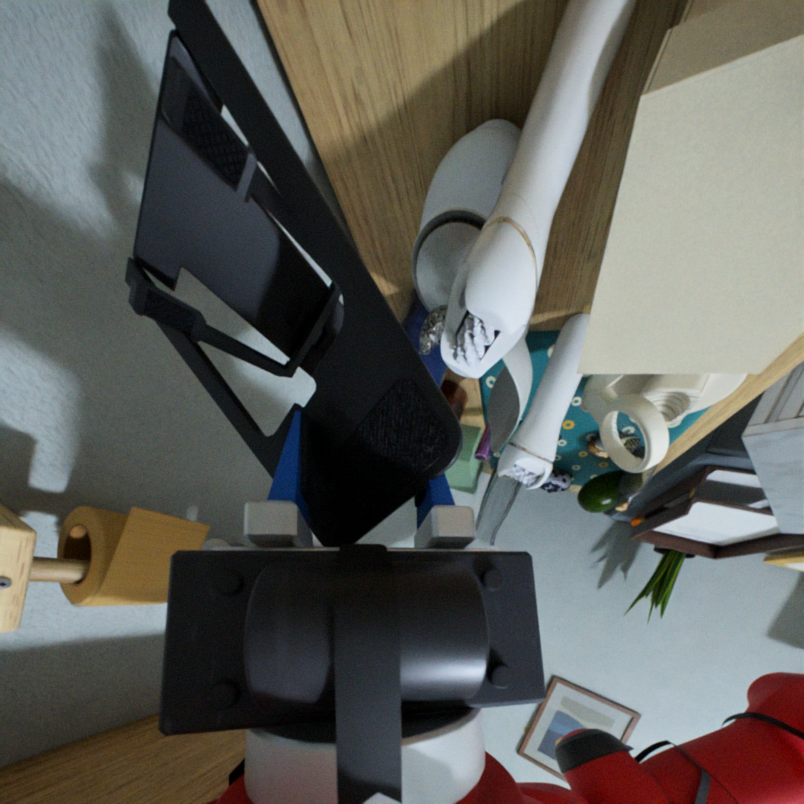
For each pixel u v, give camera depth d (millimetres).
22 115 134
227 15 175
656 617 1146
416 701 57
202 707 56
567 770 397
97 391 187
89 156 153
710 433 658
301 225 70
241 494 305
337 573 52
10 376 157
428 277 222
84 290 168
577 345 278
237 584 59
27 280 151
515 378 247
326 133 219
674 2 132
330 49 180
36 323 158
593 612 1233
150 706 306
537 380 379
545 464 288
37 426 171
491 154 173
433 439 79
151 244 89
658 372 225
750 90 106
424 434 79
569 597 1271
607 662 1209
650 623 1153
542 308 287
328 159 234
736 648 1050
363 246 292
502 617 68
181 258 94
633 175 135
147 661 284
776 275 150
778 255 143
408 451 83
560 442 495
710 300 170
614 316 197
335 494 99
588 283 252
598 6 122
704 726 1081
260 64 195
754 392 292
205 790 252
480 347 160
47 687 223
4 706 205
